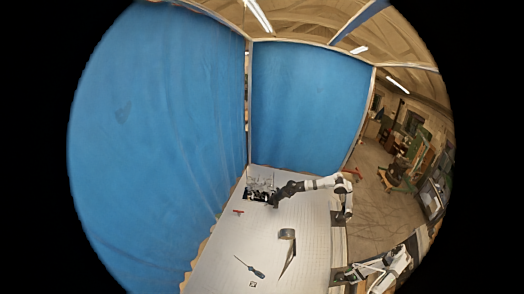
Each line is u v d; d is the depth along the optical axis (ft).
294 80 2.112
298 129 2.745
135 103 0.469
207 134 1.488
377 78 8.908
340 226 1.783
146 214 0.630
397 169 4.347
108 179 0.288
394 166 4.732
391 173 4.923
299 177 3.225
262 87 2.346
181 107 0.960
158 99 0.659
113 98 0.266
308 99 2.278
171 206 0.965
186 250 1.092
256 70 2.191
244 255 1.508
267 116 2.729
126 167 0.481
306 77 2.032
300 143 2.903
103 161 0.255
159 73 0.561
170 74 0.706
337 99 2.073
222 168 2.050
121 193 0.398
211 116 1.457
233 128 2.334
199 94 1.162
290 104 2.426
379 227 3.026
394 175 4.561
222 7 4.031
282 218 2.191
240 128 2.615
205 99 1.258
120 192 0.389
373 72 1.285
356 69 1.514
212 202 1.917
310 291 0.815
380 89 9.531
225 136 2.052
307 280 1.030
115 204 0.304
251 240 1.801
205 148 1.538
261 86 2.340
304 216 2.208
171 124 0.858
